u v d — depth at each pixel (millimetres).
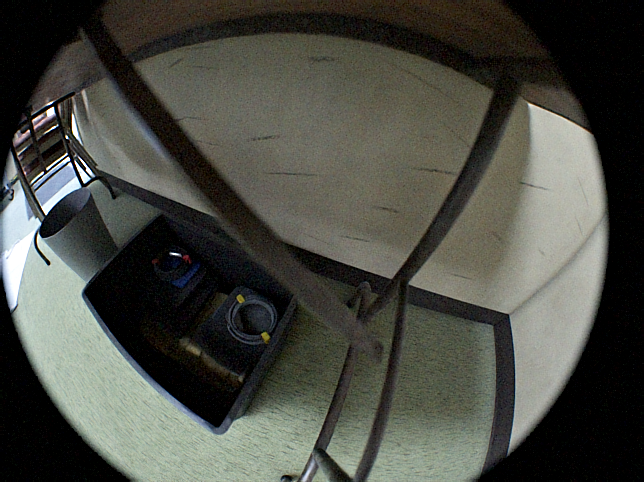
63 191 947
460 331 607
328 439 247
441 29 125
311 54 316
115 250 632
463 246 467
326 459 175
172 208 866
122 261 455
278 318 499
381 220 523
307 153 475
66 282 509
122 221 825
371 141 402
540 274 381
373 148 410
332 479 116
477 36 94
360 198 504
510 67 72
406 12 118
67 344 342
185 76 415
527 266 396
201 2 121
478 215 396
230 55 354
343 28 207
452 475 196
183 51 361
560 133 168
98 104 579
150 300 522
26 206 736
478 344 558
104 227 564
